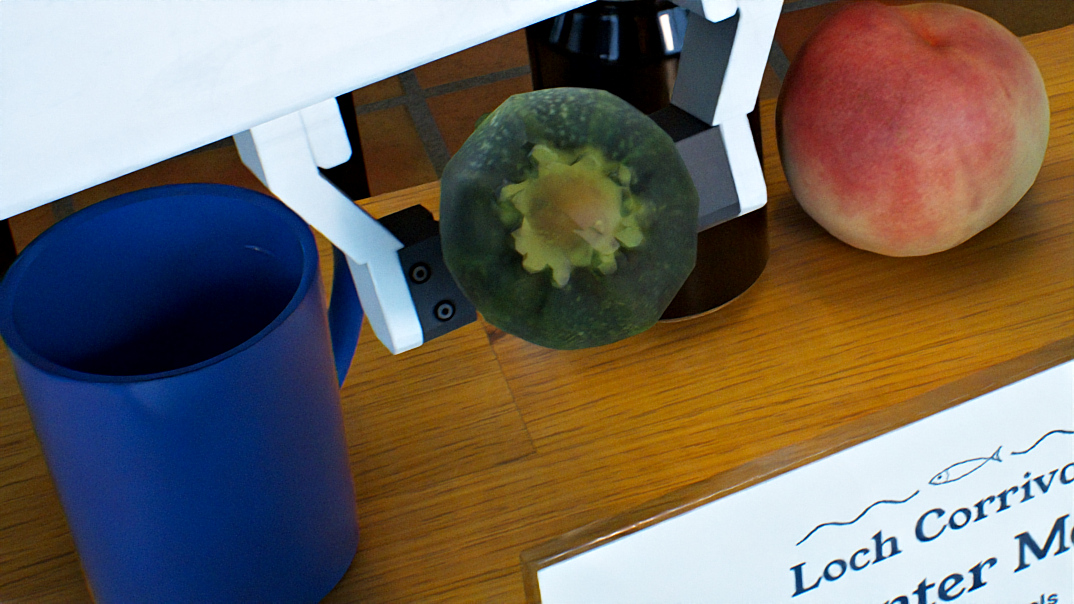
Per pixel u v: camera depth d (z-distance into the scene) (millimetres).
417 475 743
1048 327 778
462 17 397
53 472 673
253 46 385
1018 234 816
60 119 376
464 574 709
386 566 713
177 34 380
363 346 792
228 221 701
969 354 770
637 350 782
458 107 2228
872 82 766
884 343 777
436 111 2225
